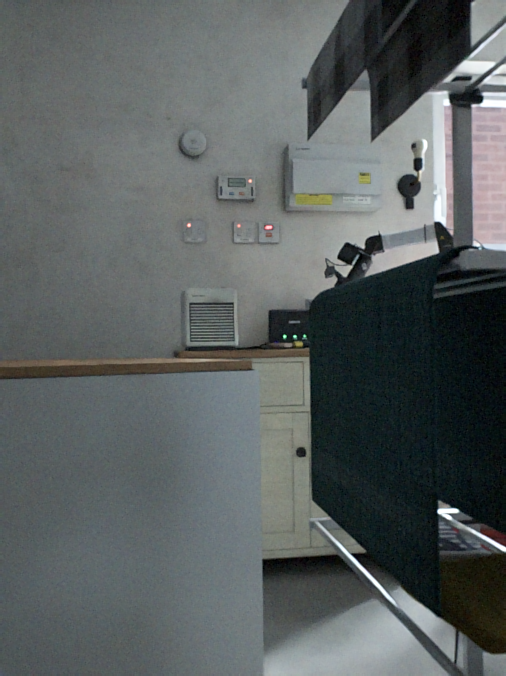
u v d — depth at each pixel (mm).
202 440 1399
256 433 1464
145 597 1332
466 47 817
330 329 980
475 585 771
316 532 2313
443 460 1088
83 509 1273
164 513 1354
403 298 699
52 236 2563
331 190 2610
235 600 1432
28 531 1222
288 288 2699
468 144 1282
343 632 1885
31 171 2554
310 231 2715
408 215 2778
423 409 657
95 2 2597
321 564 2461
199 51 2655
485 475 955
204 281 2648
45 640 1235
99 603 1286
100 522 1289
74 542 1263
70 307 2570
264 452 2296
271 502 2298
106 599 1292
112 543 1300
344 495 925
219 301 2279
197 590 1388
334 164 2613
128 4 2615
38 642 1229
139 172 2615
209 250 2653
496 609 707
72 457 1264
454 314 1045
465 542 1010
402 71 1017
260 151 2688
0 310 2532
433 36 909
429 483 646
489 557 866
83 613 1270
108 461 1298
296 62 2713
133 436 1324
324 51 1035
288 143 2615
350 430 892
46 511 1238
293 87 2711
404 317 699
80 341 2574
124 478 1314
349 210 2715
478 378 971
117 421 1308
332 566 2437
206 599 1398
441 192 2896
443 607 763
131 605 1317
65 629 1253
